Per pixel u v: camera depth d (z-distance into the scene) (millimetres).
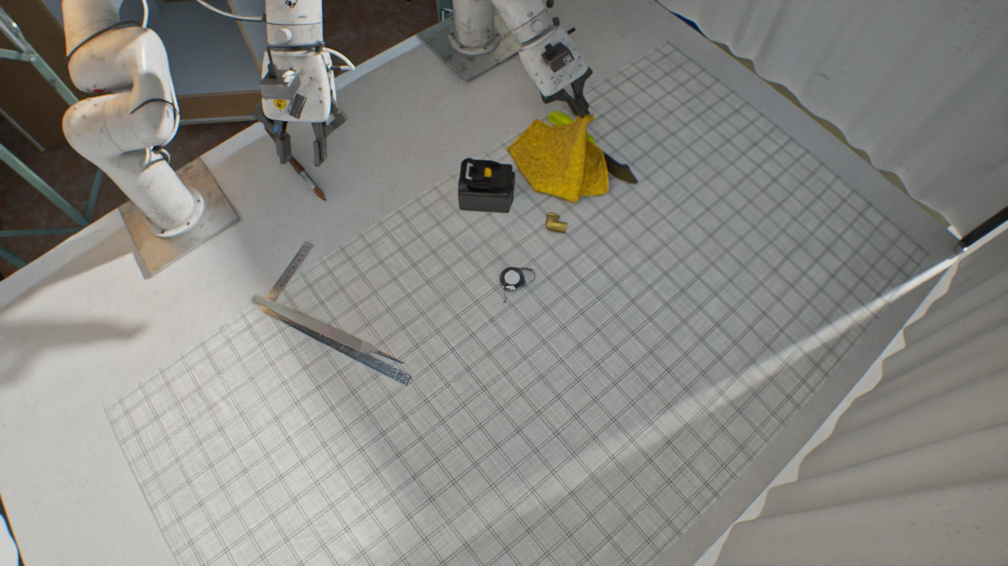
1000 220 972
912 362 865
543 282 1035
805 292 1023
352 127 1207
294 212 1108
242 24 1741
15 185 2174
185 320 1003
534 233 1082
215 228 1080
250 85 2019
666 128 1202
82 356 969
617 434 909
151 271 1037
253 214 1107
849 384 941
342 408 930
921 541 420
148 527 837
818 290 1025
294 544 831
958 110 964
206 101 2064
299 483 873
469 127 1204
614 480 876
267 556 821
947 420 568
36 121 2099
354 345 975
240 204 1118
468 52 1285
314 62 746
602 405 931
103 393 938
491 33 1279
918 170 1096
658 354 971
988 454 444
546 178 1111
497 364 965
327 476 879
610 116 1217
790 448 893
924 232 1086
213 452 893
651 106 1231
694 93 1252
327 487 871
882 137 1126
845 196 1124
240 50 2110
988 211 1008
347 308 1012
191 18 2213
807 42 1150
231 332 991
